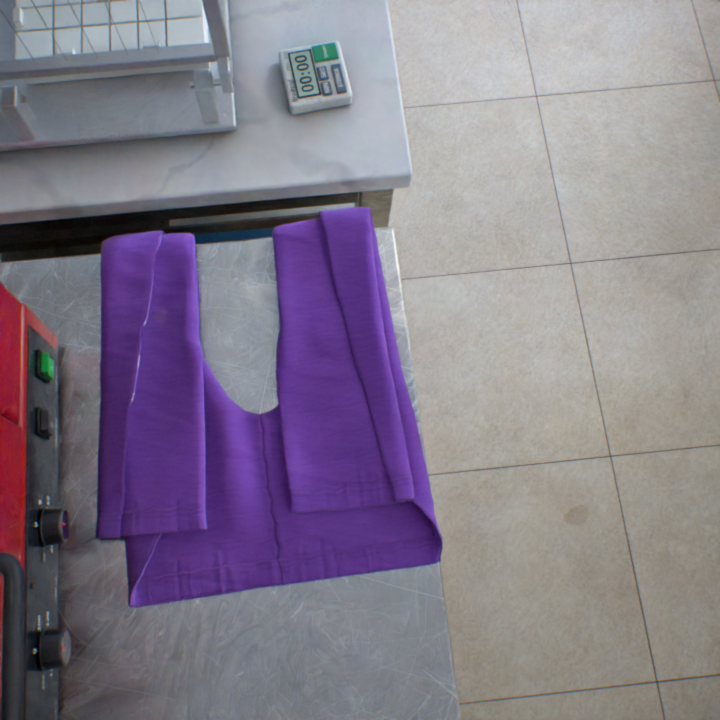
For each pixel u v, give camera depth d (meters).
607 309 1.846
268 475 0.832
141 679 0.777
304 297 0.882
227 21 0.978
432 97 2.014
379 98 0.972
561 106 2.007
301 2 1.014
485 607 1.650
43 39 0.924
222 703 0.771
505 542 1.689
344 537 0.813
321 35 0.999
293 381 0.856
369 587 0.803
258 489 0.826
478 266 1.877
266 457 0.837
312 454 0.834
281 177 0.940
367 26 1.004
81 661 0.782
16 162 0.946
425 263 1.879
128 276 0.877
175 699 0.772
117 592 0.801
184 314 0.866
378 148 0.952
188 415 0.833
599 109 2.004
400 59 2.047
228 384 0.866
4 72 0.849
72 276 0.903
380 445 0.829
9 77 0.857
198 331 0.866
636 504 1.713
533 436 1.757
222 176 0.941
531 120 1.994
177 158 0.948
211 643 0.787
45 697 0.716
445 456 1.744
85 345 0.879
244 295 0.896
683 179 1.946
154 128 0.932
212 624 0.792
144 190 0.935
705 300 1.852
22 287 0.899
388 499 0.816
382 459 0.826
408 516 0.820
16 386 0.725
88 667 0.781
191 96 0.945
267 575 0.802
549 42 2.063
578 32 2.072
